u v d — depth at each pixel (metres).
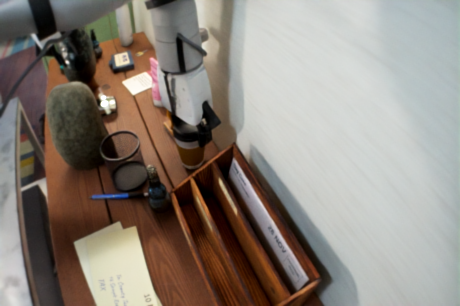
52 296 0.842
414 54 0.192
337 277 0.393
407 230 0.251
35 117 2.001
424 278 0.239
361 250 0.327
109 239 0.512
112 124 0.740
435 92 0.186
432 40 0.173
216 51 0.532
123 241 0.513
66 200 0.568
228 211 0.511
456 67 0.162
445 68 0.171
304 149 0.379
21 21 0.237
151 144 0.695
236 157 0.515
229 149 0.518
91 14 0.285
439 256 0.217
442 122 0.188
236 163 0.515
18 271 0.541
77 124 0.530
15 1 0.223
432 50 0.176
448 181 0.196
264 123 0.456
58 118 0.509
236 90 0.509
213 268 0.485
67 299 0.423
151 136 0.714
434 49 0.174
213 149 0.691
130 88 0.848
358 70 0.253
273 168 0.476
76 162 0.593
